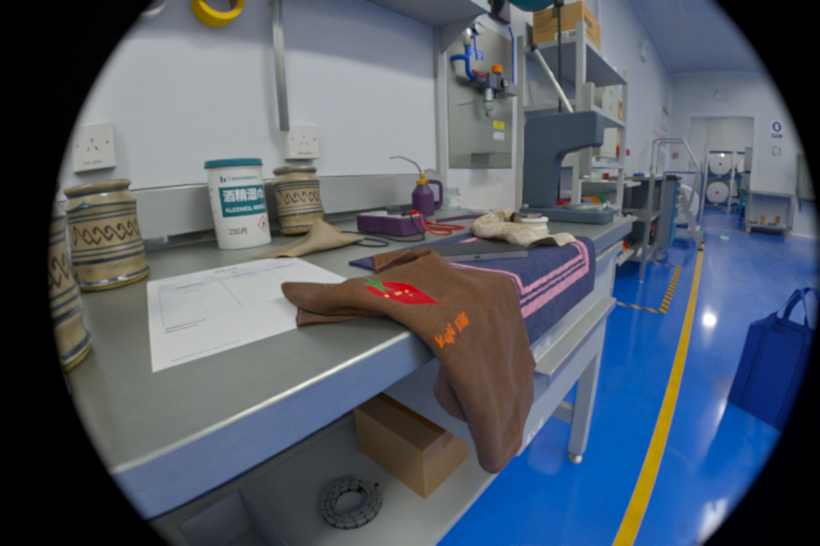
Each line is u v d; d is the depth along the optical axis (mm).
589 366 1002
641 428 1236
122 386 192
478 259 469
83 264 366
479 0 969
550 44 1494
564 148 821
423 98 1156
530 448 1188
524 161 899
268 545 647
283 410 195
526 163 896
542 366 576
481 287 347
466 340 301
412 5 963
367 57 958
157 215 609
